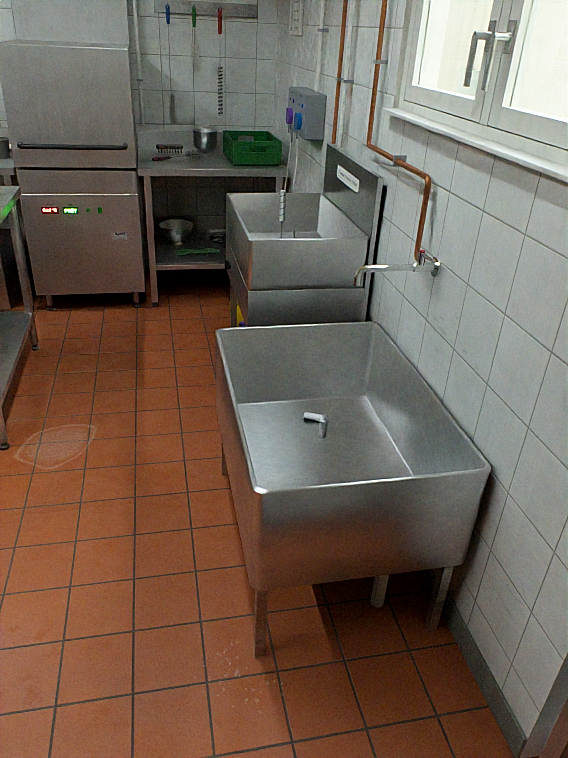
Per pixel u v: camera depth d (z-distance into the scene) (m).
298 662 1.743
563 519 1.309
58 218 3.424
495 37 1.410
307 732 1.571
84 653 1.735
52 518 2.193
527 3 1.371
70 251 3.530
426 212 1.873
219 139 4.028
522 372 1.425
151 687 1.656
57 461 2.474
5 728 1.543
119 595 1.915
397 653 1.784
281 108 3.786
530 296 1.377
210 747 1.527
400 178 2.052
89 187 3.374
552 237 1.289
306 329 2.229
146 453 2.548
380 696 1.666
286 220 2.861
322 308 2.361
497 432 1.548
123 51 3.080
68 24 3.509
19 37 3.493
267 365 2.273
